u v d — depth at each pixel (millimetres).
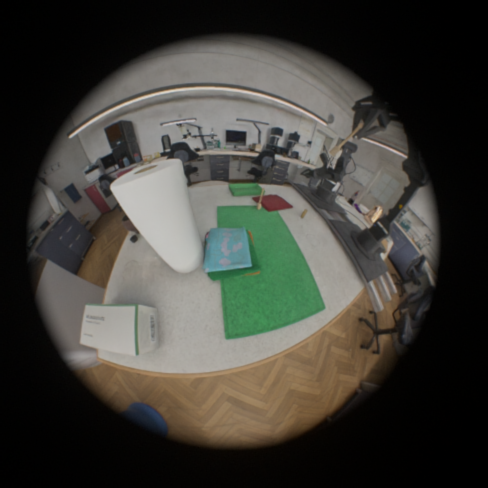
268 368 562
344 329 682
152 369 112
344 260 331
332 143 1991
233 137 1801
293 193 685
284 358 610
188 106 1167
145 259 293
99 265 980
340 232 393
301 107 992
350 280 271
